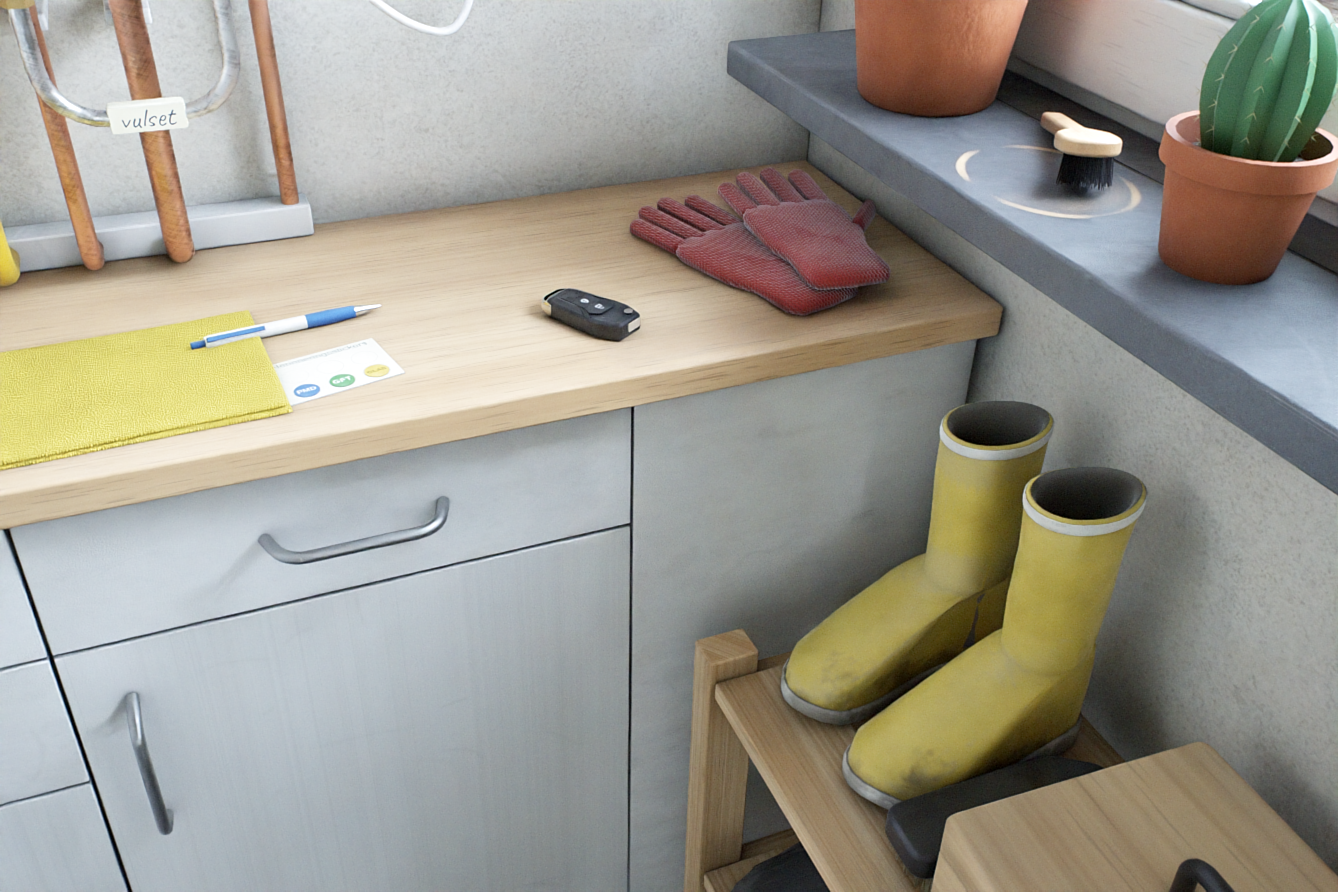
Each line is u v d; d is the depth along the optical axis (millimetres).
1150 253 728
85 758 922
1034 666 878
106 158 1011
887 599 968
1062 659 874
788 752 937
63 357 888
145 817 961
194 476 800
